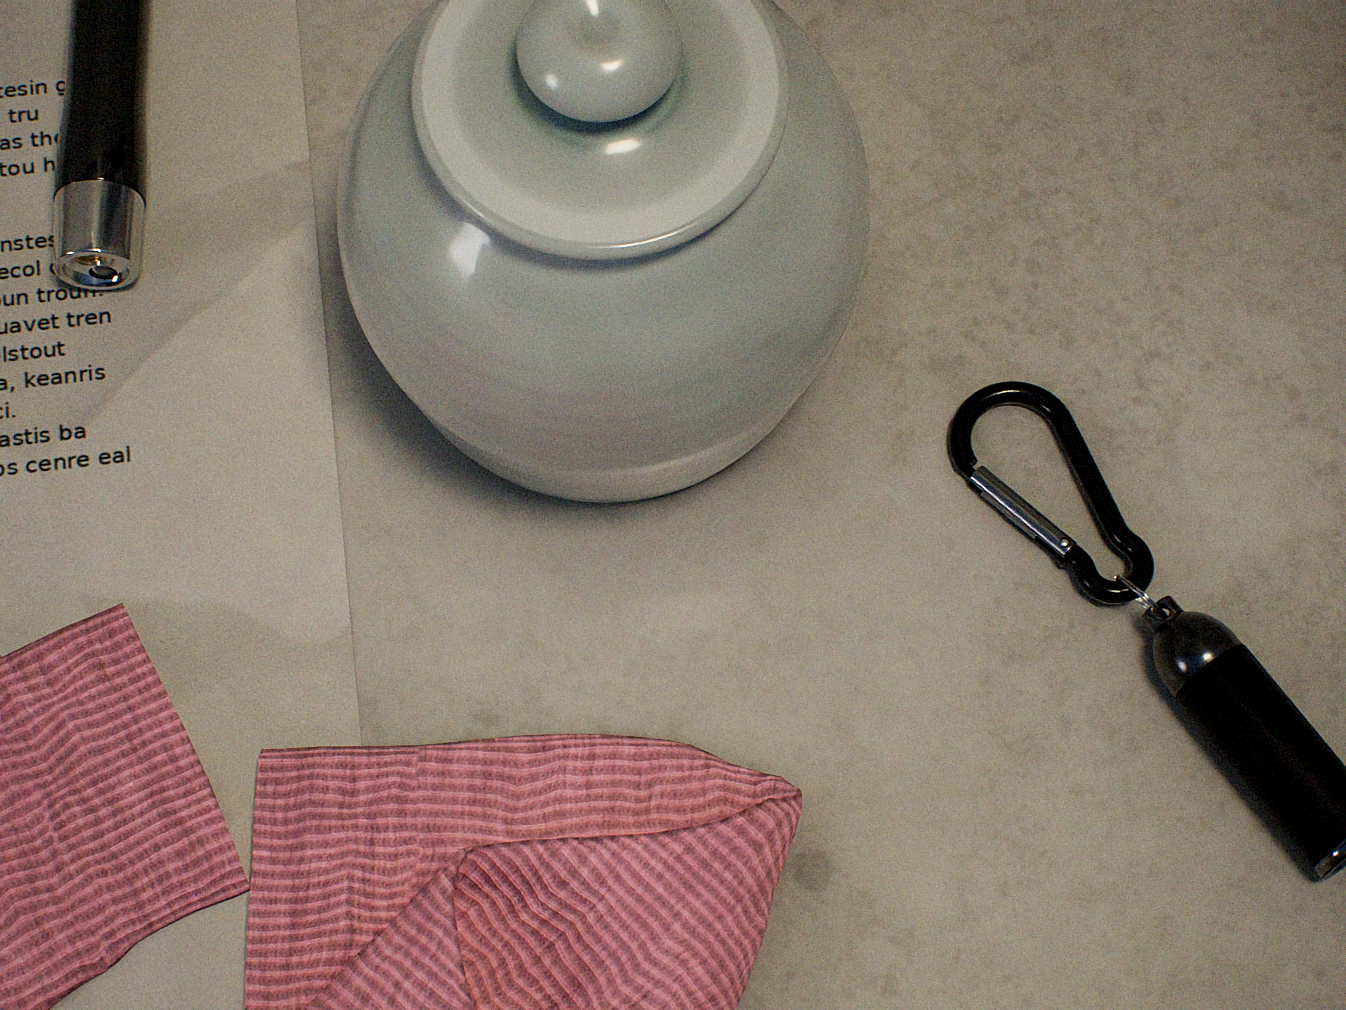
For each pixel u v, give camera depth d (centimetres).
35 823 48.8
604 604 50.7
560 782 49.1
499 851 47.2
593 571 50.9
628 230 44.2
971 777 49.6
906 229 53.4
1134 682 50.2
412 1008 46.0
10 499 51.3
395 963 46.3
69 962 47.9
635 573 50.9
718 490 51.5
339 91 54.4
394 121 46.4
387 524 51.2
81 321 52.6
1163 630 49.4
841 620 50.6
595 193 44.3
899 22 55.0
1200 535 51.2
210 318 52.6
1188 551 51.1
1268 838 49.2
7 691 49.6
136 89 52.9
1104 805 49.4
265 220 53.3
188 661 50.2
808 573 50.9
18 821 48.8
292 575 50.8
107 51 52.8
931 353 52.5
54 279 52.9
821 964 48.3
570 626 50.5
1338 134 54.2
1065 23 55.1
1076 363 52.4
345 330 52.6
